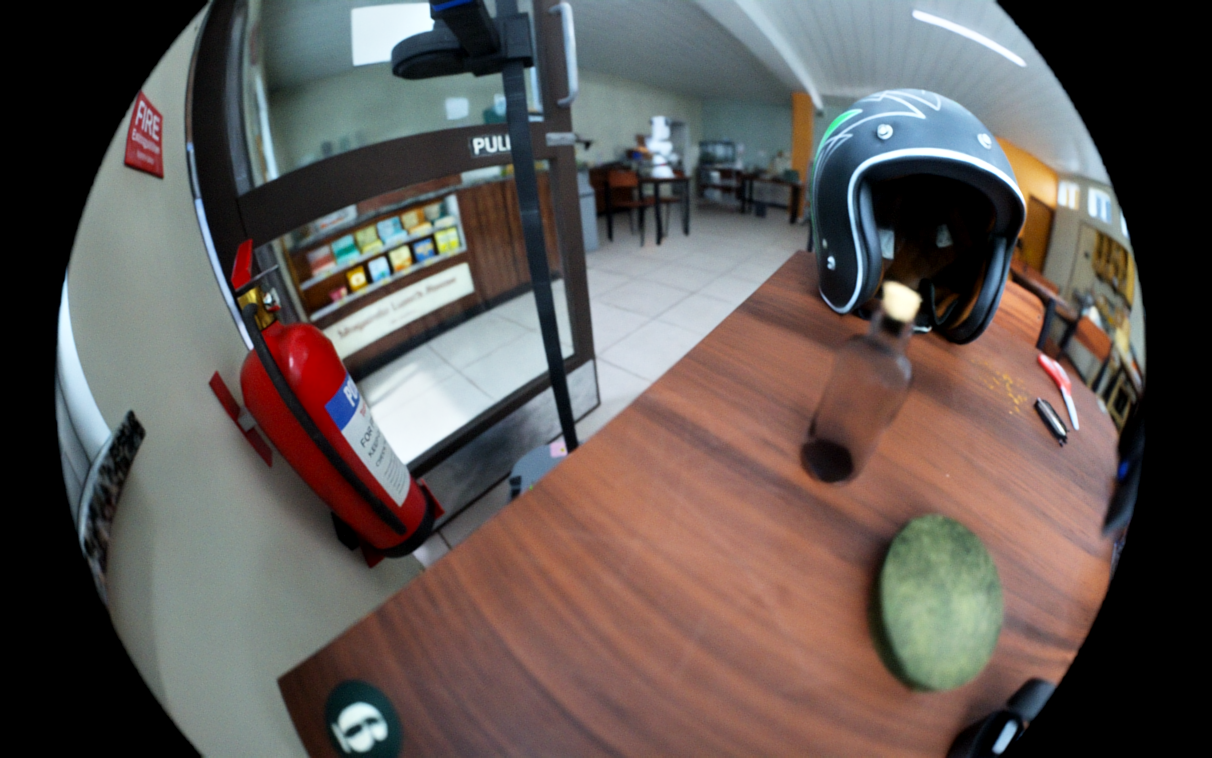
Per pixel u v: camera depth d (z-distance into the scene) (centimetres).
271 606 12.5
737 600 10.4
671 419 19.1
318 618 17.6
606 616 10.6
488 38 26.8
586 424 125.8
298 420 24.1
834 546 11.2
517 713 7.4
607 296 223.8
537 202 53.2
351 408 32.6
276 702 5.8
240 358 29.5
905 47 107.8
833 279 27.1
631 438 18.2
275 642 10.1
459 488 90.8
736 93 516.1
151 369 8.2
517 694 8.0
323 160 35.1
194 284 17.9
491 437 94.4
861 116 16.2
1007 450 11.4
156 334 9.4
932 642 5.1
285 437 24.9
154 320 9.1
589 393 124.0
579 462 17.1
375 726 5.7
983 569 6.0
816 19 138.3
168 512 6.4
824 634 8.3
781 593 10.2
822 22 139.6
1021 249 205.0
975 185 10.9
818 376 21.0
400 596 10.9
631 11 194.6
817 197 25.5
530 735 6.7
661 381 22.0
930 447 14.0
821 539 11.7
